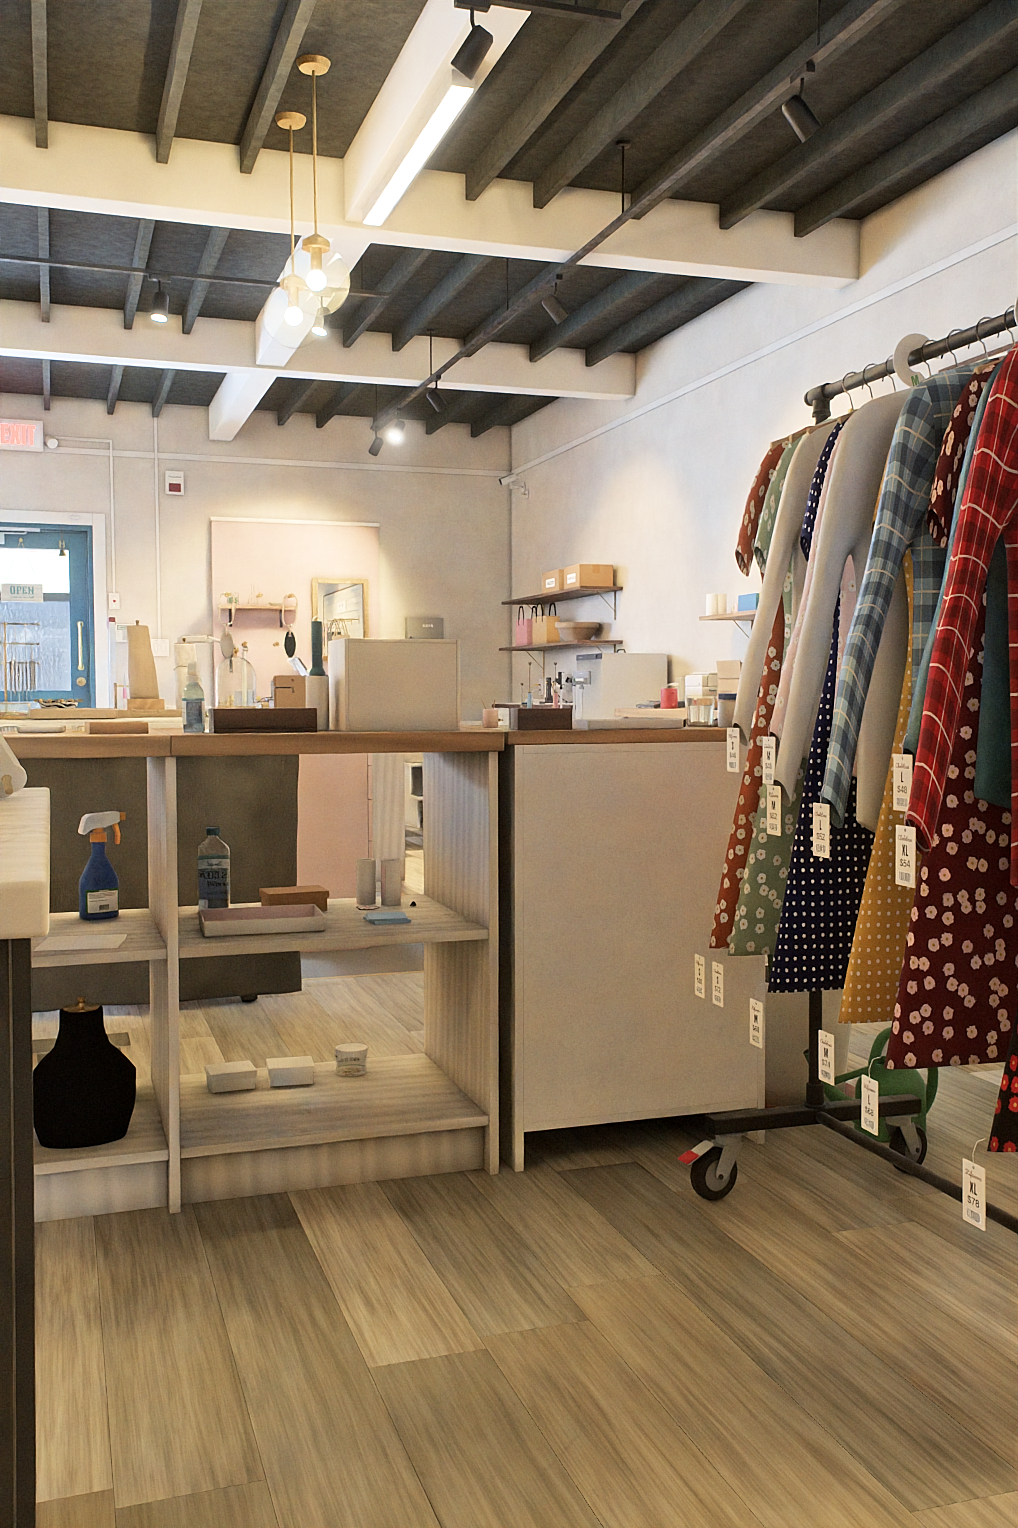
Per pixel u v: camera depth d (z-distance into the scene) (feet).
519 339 26.001
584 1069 9.370
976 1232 8.245
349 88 15.316
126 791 13.628
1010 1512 5.477
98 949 8.456
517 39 14.191
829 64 14.798
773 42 14.293
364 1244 8.052
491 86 15.264
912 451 6.404
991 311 16.922
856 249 19.592
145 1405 6.276
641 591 26.964
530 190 18.057
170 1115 8.518
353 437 33.158
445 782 10.066
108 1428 6.090
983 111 15.419
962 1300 7.334
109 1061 8.712
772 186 17.534
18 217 19.478
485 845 9.155
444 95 13.390
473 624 34.311
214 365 24.600
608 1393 6.356
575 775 9.251
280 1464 5.794
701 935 9.600
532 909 9.199
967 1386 6.441
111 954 8.375
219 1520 5.416
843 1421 6.127
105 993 13.701
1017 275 16.473
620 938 9.409
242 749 8.517
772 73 14.891
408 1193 8.860
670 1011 9.552
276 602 32.195
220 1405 6.268
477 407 32.137
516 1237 8.146
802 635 6.966
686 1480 5.671
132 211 16.824
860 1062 11.977
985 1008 6.444
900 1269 7.715
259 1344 6.840
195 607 32.183
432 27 13.263
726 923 8.305
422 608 33.884
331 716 9.443
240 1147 8.675
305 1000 14.404
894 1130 9.240
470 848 9.487
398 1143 9.119
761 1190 8.911
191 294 22.741
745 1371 6.562
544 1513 5.447
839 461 6.953
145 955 8.438
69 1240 8.148
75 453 31.191
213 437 31.828
